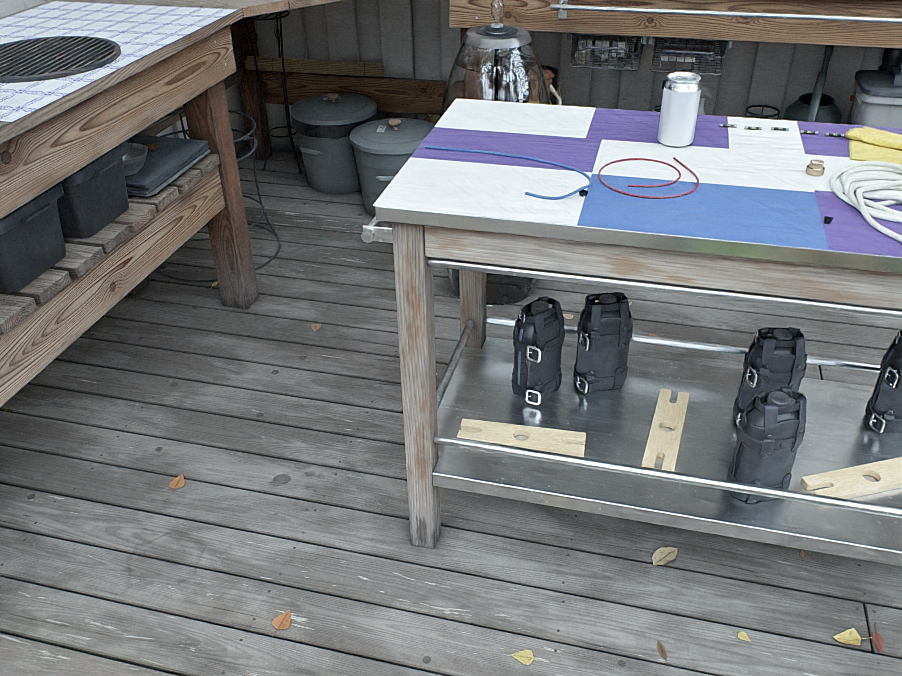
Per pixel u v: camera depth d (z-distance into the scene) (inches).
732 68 124.10
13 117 60.87
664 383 76.43
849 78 120.02
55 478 80.38
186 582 69.64
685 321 101.66
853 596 67.32
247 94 141.01
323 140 128.89
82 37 78.24
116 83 71.18
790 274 50.28
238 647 64.32
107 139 72.72
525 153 60.79
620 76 128.86
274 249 119.12
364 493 77.99
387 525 74.59
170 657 63.69
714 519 62.37
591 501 64.33
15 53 74.08
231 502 77.30
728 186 55.32
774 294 51.26
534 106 69.46
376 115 131.98
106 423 87.21
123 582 69.75
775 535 61.53
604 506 64.27
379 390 91.15
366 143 120.10
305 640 64.75
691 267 51.67
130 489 78.95
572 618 66.00
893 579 68.67
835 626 64.99
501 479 66.31
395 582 69.26
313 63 134.78
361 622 66.04
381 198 54.65
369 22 134.19
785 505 63.44
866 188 53.32
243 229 101.71
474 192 55.20
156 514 76.18
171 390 91.80
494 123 66.19
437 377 92.96
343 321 102.96
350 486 78.79
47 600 68.35
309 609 67.16
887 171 56.96
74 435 85.66
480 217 52.38
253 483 79.35
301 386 91.98
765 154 59.87
